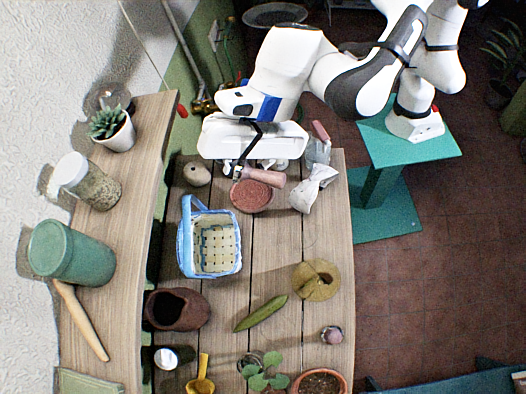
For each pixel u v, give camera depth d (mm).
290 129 544
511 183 1643
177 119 1045
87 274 390
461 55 2212
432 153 940
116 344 399
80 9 439
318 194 883
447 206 1660
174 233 891
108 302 431
